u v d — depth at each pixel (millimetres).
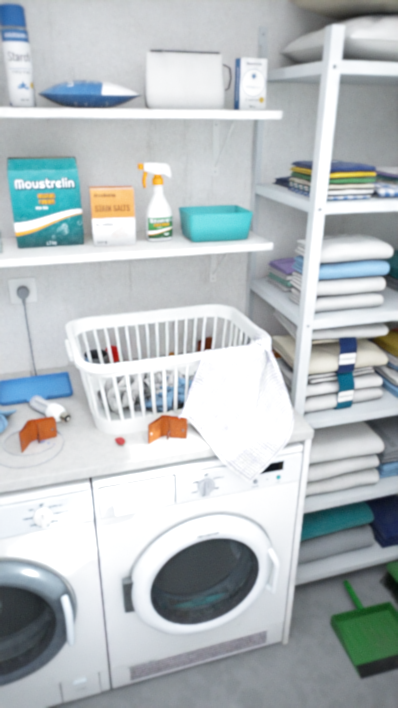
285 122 1708
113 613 1554
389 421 2072
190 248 1504
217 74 1449
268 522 1588
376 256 1533
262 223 1828
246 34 1567
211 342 1923
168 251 1488
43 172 1414
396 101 1789
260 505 1549
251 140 1700
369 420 2074
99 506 1384
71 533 1388
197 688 1714
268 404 1472
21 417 1519
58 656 1560
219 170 1709
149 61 1385
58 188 1442
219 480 1458
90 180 1607
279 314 1788
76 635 1546
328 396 1719
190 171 1683
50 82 1471
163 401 1430
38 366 1802
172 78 1411
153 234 1552
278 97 1669
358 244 1510
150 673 1717
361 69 1261
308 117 1723
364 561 2053
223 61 1579
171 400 1525
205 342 1885
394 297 1714
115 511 1364
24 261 1385
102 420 1423
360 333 1645
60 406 1490
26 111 1247
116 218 1485
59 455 1353
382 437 1977
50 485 1329
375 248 1519
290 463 1510
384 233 1988
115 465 1327
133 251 1461
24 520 1324
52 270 1684
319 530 1971
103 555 1451
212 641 1744
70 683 1624
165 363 1350
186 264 1808
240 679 1742
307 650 1839
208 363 1388
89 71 1488
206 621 1631
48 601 1406
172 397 1536
